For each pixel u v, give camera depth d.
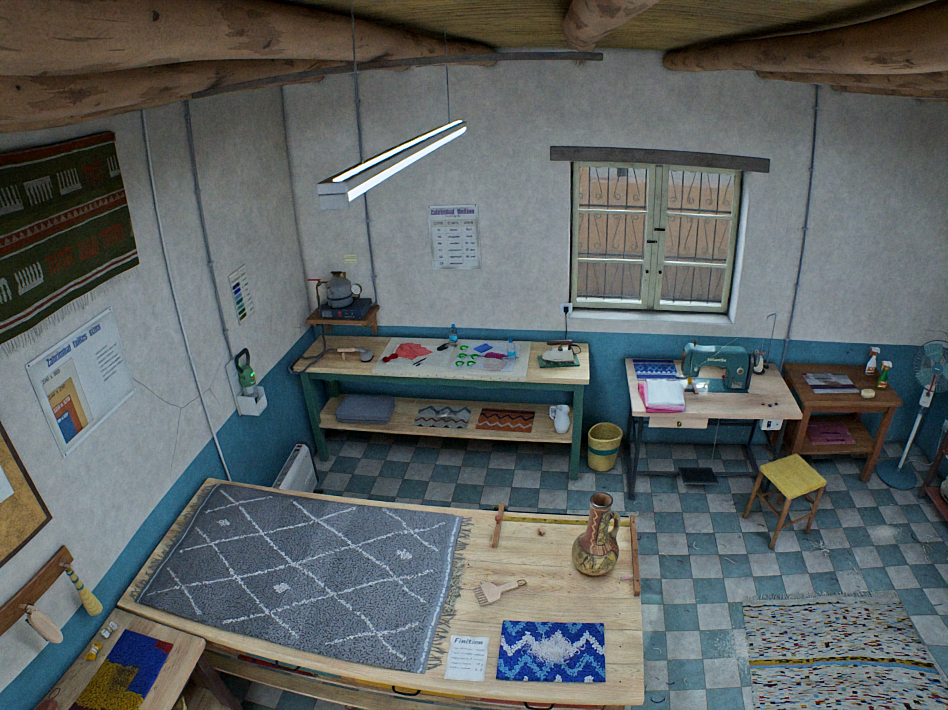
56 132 1.713
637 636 1.998
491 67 3.313
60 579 1.783
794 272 3.612
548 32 2.142
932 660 2.357
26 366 1.672
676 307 4.054
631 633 2.015
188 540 2.458
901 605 2.670
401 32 1.469
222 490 2.811
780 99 3.092
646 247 3.884
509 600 2.211
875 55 0.792
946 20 0.616
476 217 3.792
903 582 2.822
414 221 3.870
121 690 1.691
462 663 1.937
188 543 2.440
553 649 1.956
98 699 1.650
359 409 4.273
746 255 3.623
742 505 3.691
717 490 3.859
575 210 3.842
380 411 4.235
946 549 2.991
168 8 0.536
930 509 3.335
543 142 3.497
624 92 3.266
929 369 3.270
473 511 2.705
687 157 3.384
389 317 4.246
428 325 4.231
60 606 1.768
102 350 2.114
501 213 3.760
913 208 3.212
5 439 1.562
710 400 3.539
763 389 3.616
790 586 2.985
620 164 3.645
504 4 1.230
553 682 1.843
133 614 2.051
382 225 3.915
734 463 4.112
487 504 3.895
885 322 3.637
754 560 3.225
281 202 3.733
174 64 1.222
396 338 4.259
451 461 4.335
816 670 2.415
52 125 1.439
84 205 1.887
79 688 1.702
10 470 1.576
